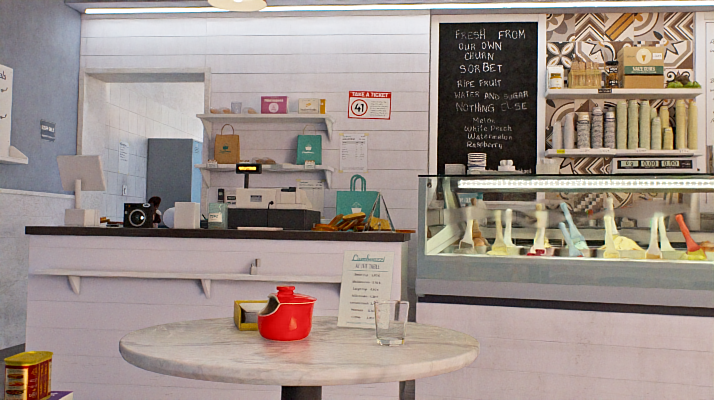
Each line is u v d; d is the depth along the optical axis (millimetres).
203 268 3419
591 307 3090
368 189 5724
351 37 5791
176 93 8207
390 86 5740
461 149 5817
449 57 5859
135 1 5701
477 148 5804
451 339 1309
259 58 5864
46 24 5514
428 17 5732
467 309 3235
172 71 5924
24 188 5255
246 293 3392
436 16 5869
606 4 5451
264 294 3383
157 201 3894
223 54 5898
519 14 5799
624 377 3017
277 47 5852
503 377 3172
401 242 3344
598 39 5750
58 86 5698
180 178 7372
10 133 5076
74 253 3490
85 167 3703
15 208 5138
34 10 5351
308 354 1126
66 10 5802
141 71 5952
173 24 5953
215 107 5885
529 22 5803
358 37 5785
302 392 1278
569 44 5772
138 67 5957
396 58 5745
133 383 3431
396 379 1052
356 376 1022
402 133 5714
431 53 5860
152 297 3440
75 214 3683
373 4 5634
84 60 6022
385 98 5738
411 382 4560
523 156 5763
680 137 5446
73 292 3482
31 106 5330
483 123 5807
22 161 4959
